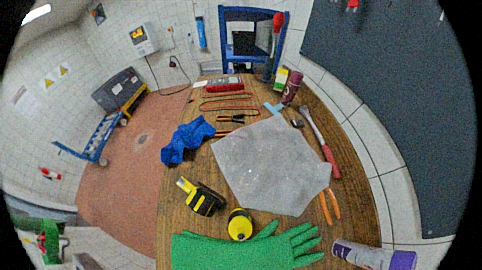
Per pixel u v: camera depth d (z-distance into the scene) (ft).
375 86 0.350
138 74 5.642
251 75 1.936
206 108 1.301
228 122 1.170
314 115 1.171
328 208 0.595
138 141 4.240
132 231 1.858
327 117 0.944
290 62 1.587
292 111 1.297
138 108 5.983
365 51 0.327
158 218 0.572
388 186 0.252
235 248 0.415
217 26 4.177
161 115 5.341
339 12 0.341
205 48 5.279
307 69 1.195
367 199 0.386
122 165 3.385
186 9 3.004
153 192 2.924
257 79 1.826
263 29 2.427
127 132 4.615
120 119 4.391
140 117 5.352
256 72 4.180
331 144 0.901
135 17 2.310
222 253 0.386
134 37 2.935
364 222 0.330
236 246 0.426
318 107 1.076
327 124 0.954
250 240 0.499
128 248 1.355
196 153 0.946
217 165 0.882
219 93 1.523
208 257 0.358
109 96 3.463
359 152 0.579
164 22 3.287
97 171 2.903
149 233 2.003
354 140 0.640
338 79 0.733
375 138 0.422
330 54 0.699
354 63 0.473
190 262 0.320
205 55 5.729
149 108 5.849
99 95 3.101
